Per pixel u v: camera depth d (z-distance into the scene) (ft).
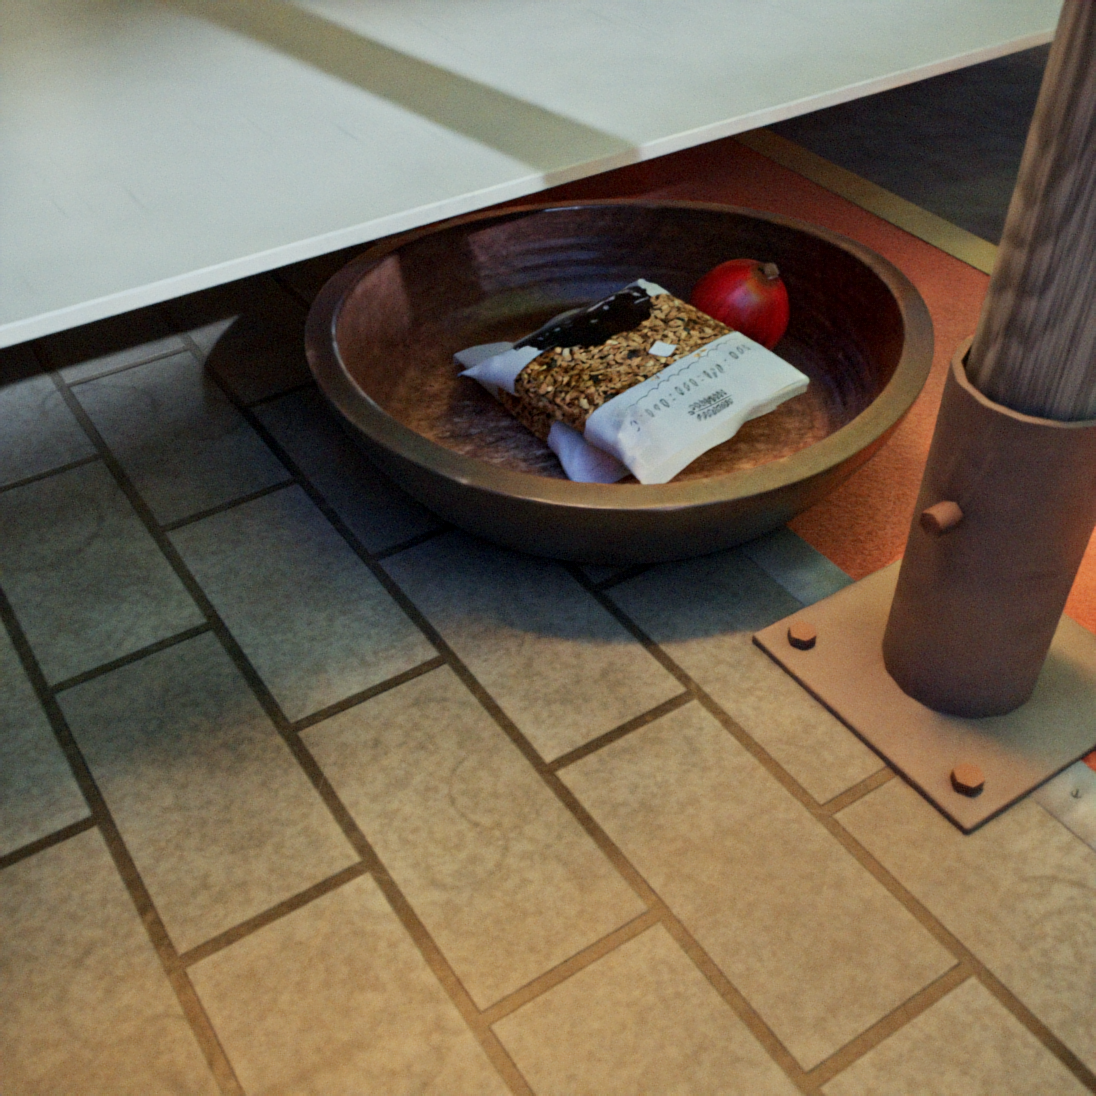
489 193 2.485
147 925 2.063
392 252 3.074
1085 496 2.020
